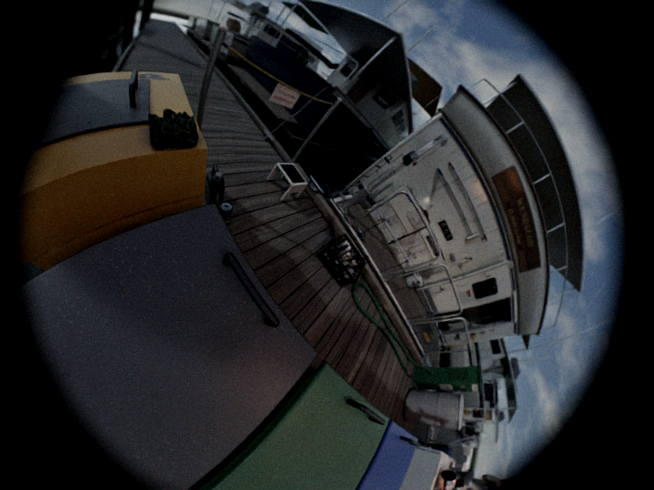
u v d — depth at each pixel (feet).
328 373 0.833
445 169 5.657
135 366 0.255
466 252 6.431
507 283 4.826
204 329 0.546
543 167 3.236
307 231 4.466
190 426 0.257
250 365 0.596
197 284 0.613
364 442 0.633
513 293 4.786
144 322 0.370
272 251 3.410
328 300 3.861
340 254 4.363
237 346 0.607
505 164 3.532
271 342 0.728
